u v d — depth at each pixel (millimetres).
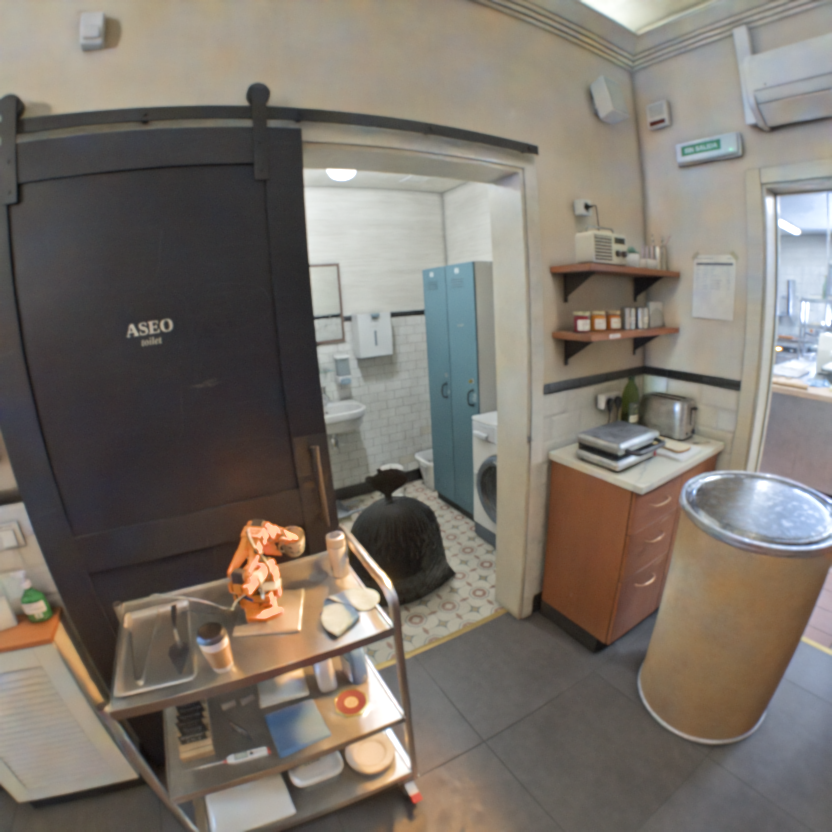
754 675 1035
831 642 1400
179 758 849
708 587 1114
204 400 1093
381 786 1050
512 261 1625
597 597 1671
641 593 1668
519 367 1718
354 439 3471
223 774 821
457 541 2804
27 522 937
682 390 1906
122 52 797
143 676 736
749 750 1069
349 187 3002
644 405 1924
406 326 3483
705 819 888
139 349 983
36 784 884
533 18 1330
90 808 971
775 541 960
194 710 976
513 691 1579
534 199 1523
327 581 1113
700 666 1144
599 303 1819
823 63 852
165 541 1097
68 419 923
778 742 1056
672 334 1900
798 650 1426
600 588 1650
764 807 856
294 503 1269
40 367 864
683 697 1203
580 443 1685
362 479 3581
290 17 974
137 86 846
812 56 871
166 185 922
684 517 1260
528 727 1394
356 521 2132
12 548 915
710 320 1703
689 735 1191
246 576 848
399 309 3421
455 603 2188
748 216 1413
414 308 3483
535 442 1776
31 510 896
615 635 1646
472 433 2809
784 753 1007
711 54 1302
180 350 1036
